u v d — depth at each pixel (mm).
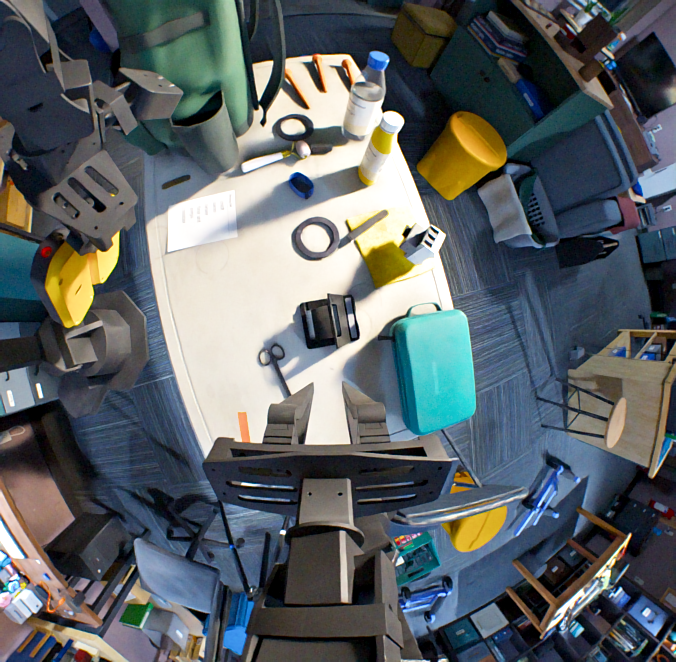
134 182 1035
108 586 586
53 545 575
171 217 412
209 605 725
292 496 134
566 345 1420
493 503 460
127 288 1069
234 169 424
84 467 1049
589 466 1587
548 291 1374
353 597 67
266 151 429
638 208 1490
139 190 1044
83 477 1047
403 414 451
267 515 1204
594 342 1483
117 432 1084
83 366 303
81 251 131
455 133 836
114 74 195
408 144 1214
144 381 1101
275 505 138
